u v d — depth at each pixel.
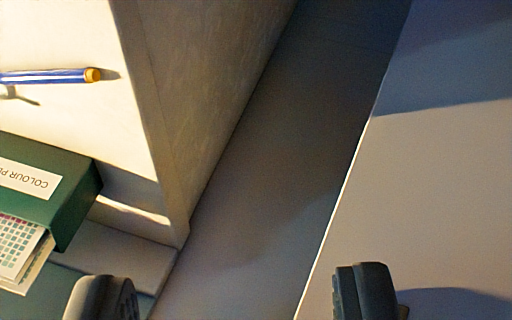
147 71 0.628
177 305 0.806
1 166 0.730
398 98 0.710
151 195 0.751
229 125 0.917
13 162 0.732
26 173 0.724
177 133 0.756
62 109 0.682
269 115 0.957
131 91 0.618
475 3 0.784
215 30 0.782
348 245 0.619
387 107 0.704
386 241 0.621
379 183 0.654
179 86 0.727
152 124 0.668
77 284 0.146
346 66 1.001
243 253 0.840
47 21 0.584
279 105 0.966
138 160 0.705
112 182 0.761
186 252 0.844
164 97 0.699
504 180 0.655
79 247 0.834
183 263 0.836
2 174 0.724
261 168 0.909
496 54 0.742
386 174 0.660
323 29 1.045
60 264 0.828
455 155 0.671
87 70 0.606
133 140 0.679
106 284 0.145
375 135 0.685
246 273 0.825
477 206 0.640
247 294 0.810
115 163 0.726
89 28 0.571
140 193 0.757
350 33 1.038
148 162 0.701
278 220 0.864
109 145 0.703
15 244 0.686
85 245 0.835
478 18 0.771
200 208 0.878
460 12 0.777
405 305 0.587
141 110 0.639
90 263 0.821
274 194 0.885
